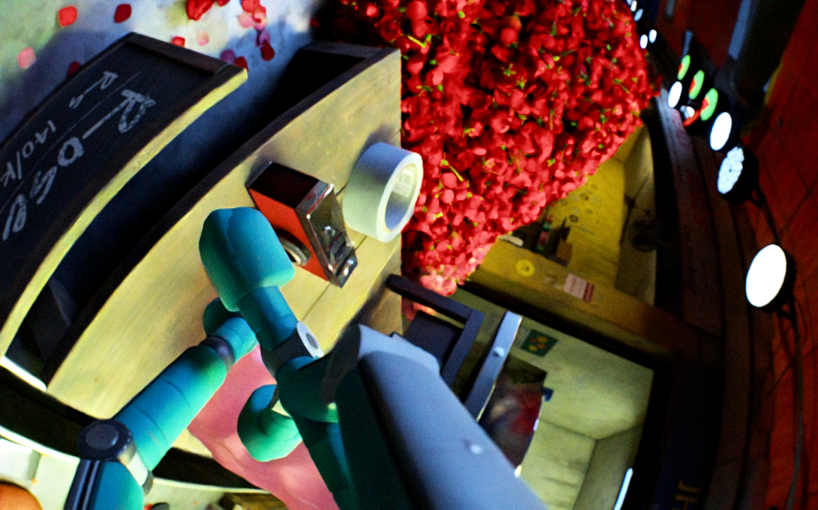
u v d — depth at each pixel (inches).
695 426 43.56
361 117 13.46
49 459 6.86
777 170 48.36
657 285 71.56
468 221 28.09
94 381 5.75
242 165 8.83
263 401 3.95
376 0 14.66
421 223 24.68
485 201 24.82
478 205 24.05
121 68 5.95
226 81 5.92
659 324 59.08
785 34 36.29
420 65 15.69
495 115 19.02
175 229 7.42
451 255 33.04
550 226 189.11
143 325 7.17
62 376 4.77
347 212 15.12
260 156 9.35
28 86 4.43
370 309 24.10
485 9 16.23
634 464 47.33
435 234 25.78
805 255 34.01
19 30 3.29
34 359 5.07
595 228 200.80
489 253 70.20
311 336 3.55
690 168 91.94
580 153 24.36
